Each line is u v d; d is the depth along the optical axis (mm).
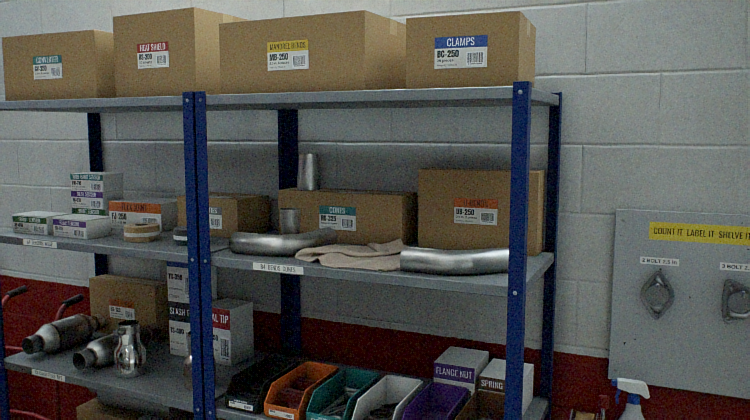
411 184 2114
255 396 1932
